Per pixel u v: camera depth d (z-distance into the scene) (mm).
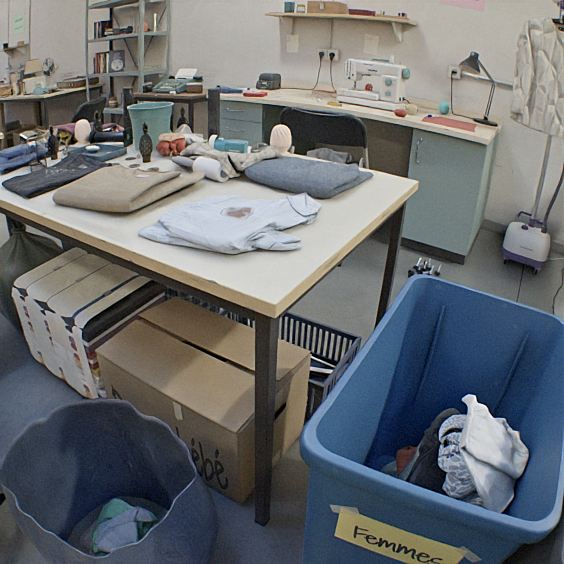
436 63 2617
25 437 811
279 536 1049
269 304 683
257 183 1172
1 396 1394
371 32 2754
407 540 542
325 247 852
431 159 2232
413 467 717
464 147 2102
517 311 851
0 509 989
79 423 972
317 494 594
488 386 950
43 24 4579
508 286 2245
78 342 1239
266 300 686
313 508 623
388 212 1069
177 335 1238
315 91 2885
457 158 2149
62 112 5012
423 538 522
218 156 1159
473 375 961
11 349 1632
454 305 925
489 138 2022
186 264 775
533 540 409
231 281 731
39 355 1515
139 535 883
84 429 994
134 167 1295
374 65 2368
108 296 1341
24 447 817
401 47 2694
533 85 1965
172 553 682
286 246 818
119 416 965
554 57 1808
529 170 2574
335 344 1623
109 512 924
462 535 481
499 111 2526
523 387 897
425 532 514
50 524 926
